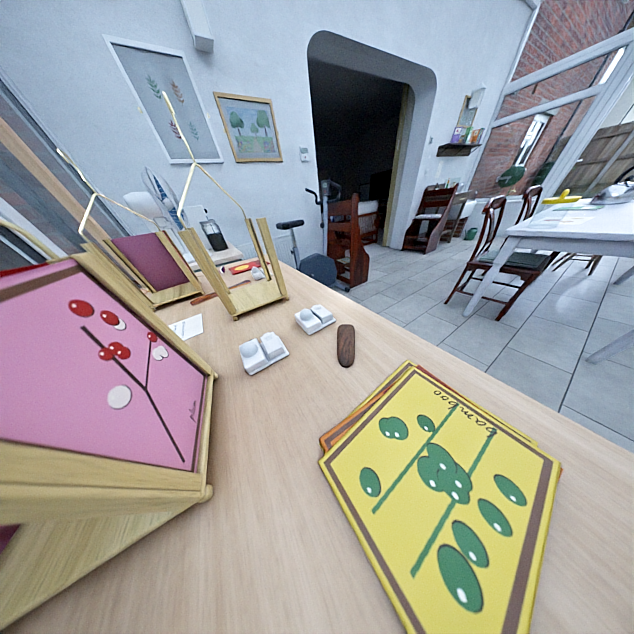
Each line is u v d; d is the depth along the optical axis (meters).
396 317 1.514
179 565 0.111
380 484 0.126
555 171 2.475
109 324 0.116
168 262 0.518
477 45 1.971
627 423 0.715
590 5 2.716
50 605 0.105
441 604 0.088
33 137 0.861
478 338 1.197
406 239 3.051
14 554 0.112
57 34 0.777
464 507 0.113
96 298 0.115
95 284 0.118
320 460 0.143
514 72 2.528
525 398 0.168
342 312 0.336
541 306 1.395
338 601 0.094
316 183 1.748
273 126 1.340
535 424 0.149
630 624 0.081
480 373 0.195
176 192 1.233
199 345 0.305
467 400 0.169
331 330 0.294
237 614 0.095
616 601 0.086
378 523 0.112
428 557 0.099
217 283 0.301
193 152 1.178
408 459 0.136
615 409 0.760
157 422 0.120
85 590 0.108
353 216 1.573
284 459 0.151
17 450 0.058
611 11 3.124
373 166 5.185
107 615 0.100
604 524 0.104
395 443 0.146
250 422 0.181
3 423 0.061
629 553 0.096
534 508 0.109
